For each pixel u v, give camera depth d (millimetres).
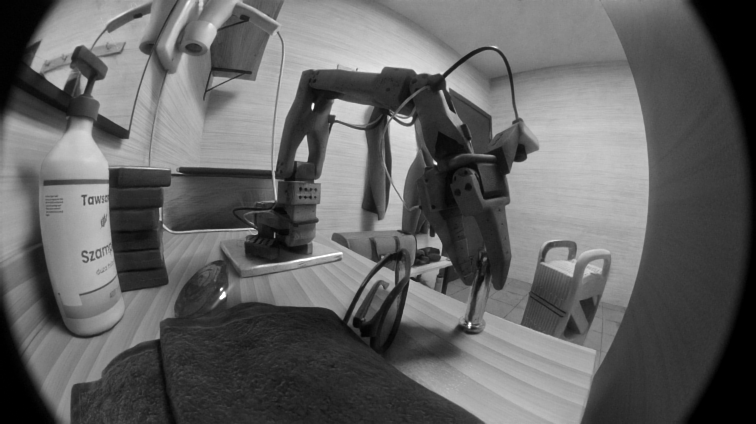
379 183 1466
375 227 1633
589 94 1428
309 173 279
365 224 1580
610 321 993
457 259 168
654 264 67
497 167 147
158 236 154
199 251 285
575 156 1706
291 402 54
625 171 1208
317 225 1375
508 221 2448
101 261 71
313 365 72
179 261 229
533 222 2170
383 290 237
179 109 468
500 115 2465
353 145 1461
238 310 108
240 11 305
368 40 1419
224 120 982
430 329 161
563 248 1839
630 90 963
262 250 268
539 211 2108
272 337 84
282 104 1157
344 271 288
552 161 1949
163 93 316
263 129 1118
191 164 758
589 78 1372
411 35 1658
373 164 1482
